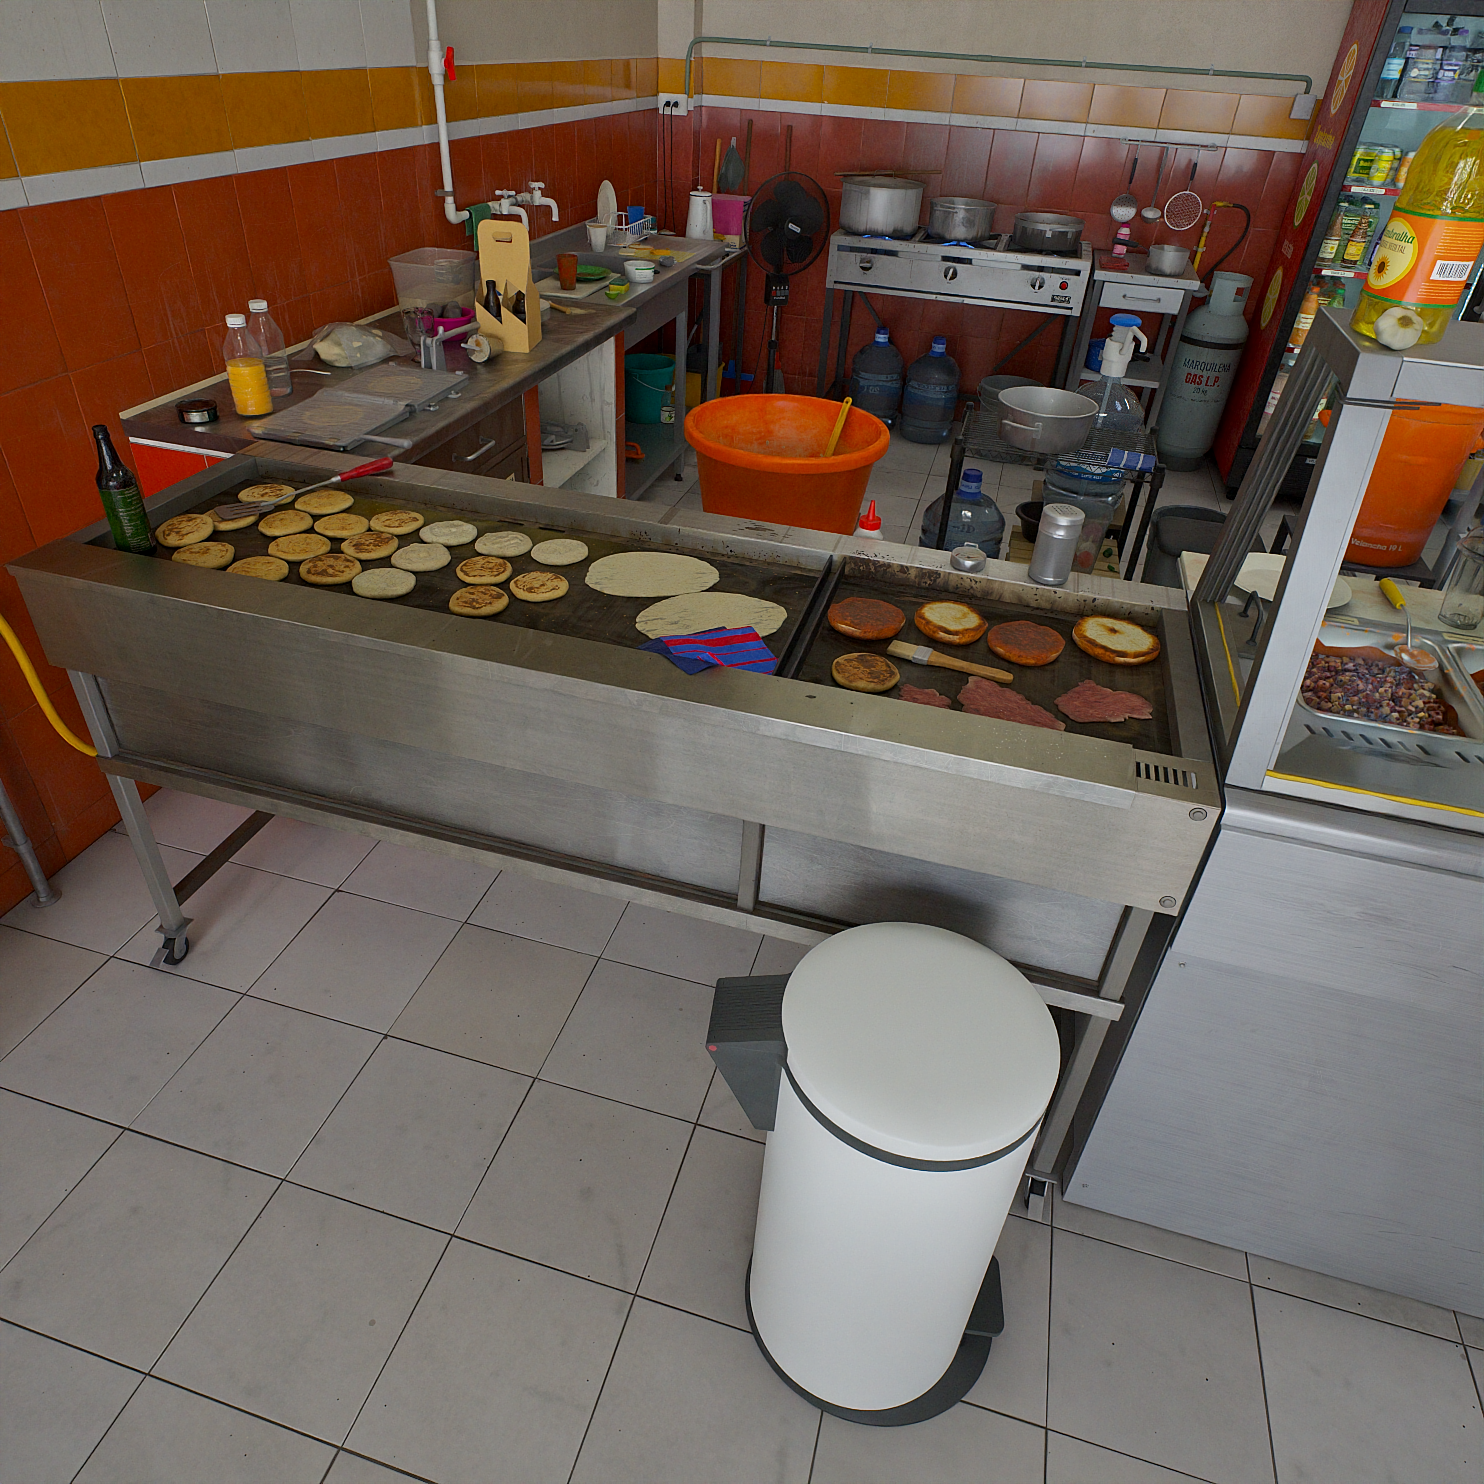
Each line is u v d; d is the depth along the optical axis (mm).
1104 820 1329
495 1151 1848
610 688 1429
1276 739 1290
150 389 2356
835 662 1551
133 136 2183
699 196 4549
